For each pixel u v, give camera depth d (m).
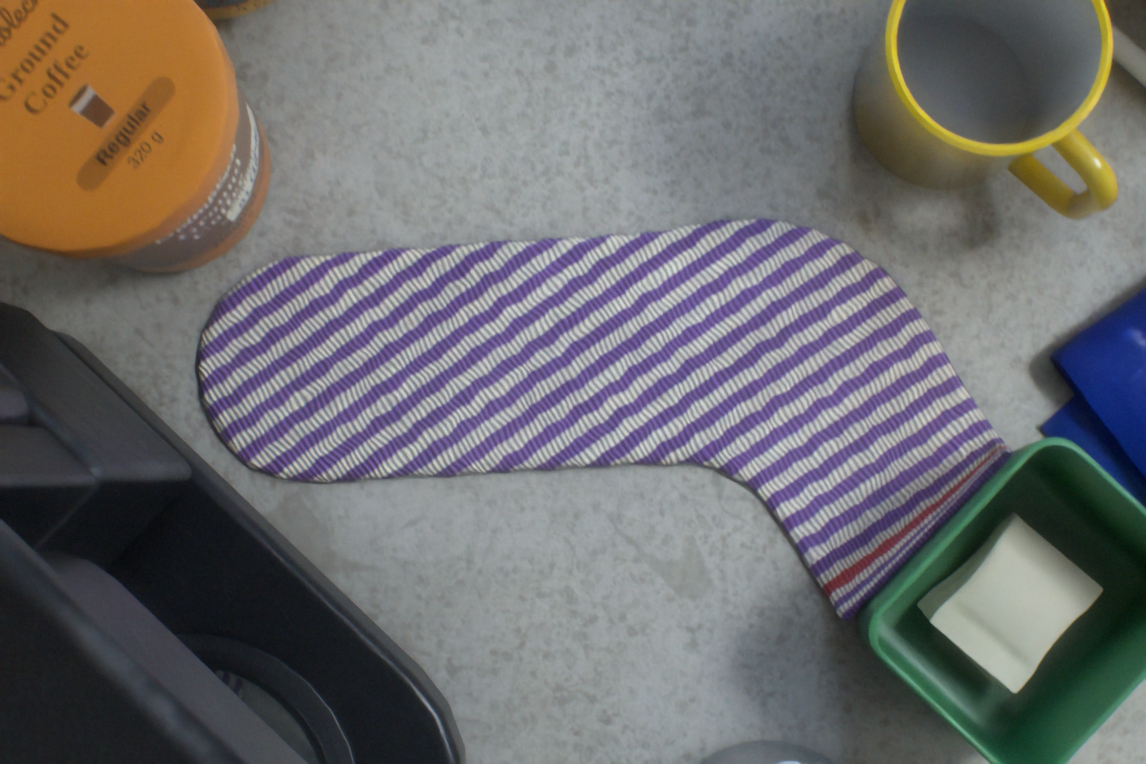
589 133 0.708
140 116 0.571
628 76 0.710
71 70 0.572
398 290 0.701
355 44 0.710
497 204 0.707
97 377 0.655
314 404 0.699
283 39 0.710
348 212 0.707
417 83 0.709
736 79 0.710
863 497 0.697
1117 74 0.710
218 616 0.658
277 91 0.709
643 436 0.698
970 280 0.705
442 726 0.657
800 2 0.711
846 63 0.710
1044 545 0.681
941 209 0.707
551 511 0.700
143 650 0.444
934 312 0.704
